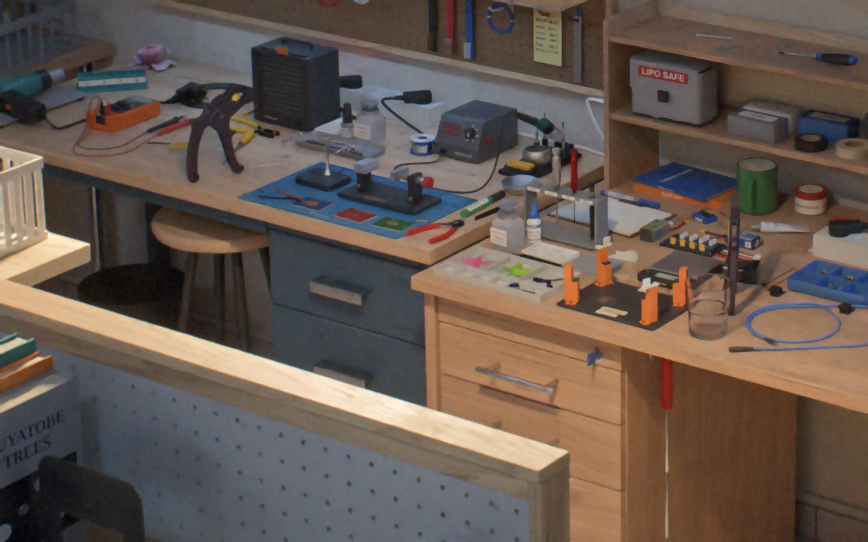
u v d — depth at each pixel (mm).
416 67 5391
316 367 4837
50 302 2300
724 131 4760
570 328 4295
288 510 2146
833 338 4209
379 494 2079
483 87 5296
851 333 4229
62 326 2256
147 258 6025
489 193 4892
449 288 4434
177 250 5958
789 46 4748
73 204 6133
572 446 4407
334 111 5294
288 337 4911
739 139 4715
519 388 4446
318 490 2119
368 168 4845
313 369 4892
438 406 4567
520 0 4899
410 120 5302
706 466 4609
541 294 4362
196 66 5701
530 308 4338
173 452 2214
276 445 2136
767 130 4682
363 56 5471
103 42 5886
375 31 5401
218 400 2163
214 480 2192
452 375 4532
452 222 4717
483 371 4426
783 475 4871
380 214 4774
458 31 5268
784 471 4872
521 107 5250
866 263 4504
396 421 2055
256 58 5277
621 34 4828
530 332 4401
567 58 5118
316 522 2130
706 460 4605
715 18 4886
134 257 6051
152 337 2222
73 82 5588
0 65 5696
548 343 4383
